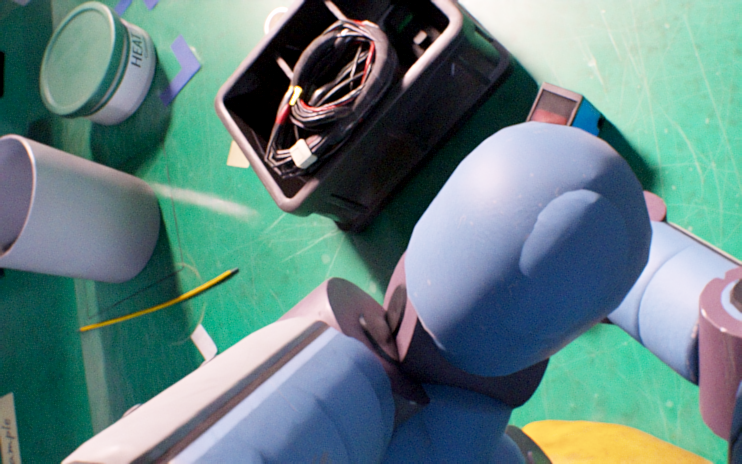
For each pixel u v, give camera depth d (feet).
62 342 1.870
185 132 1.765
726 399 0.327
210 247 1.660
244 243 1.612
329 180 1.284
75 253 1.594
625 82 1.250
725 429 0.334
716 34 1.183
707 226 1.143
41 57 2.148
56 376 1.862
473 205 0.248
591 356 1.202
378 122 1.245
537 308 0.245
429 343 0.291
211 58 1.765
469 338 0.271
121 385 1.733
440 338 0.282
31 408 1.901
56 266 1.599
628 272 0.246
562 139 0.252
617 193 0.244
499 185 0.244
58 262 1.588
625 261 0.242
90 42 1.803
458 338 0.275
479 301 0.256
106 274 1.707
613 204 0.242
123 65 1.785
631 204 0.247
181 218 1.722
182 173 1.746
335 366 0.248
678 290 0.355
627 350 1.174
